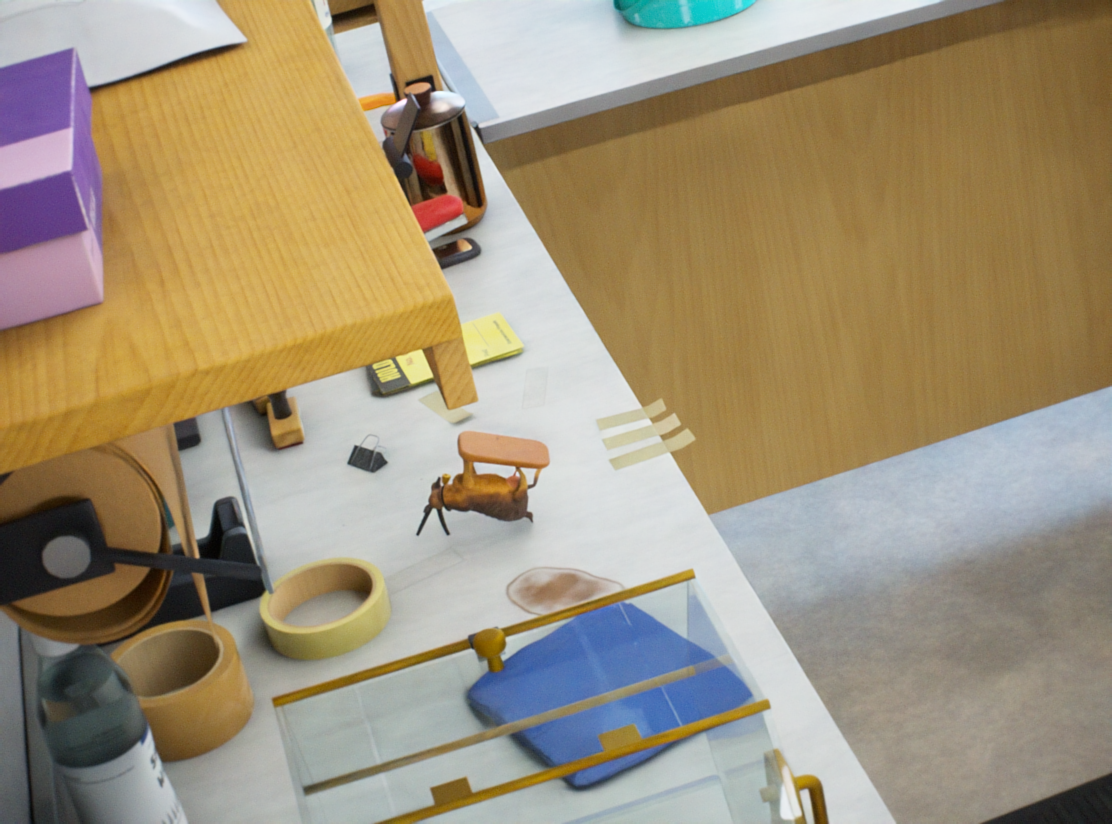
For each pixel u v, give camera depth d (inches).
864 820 51.46
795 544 124.94
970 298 120.27
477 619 61.66
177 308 33.44
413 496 68.03
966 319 120.76
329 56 42.00
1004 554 120.30
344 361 32.13
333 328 31.90
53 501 42.38
